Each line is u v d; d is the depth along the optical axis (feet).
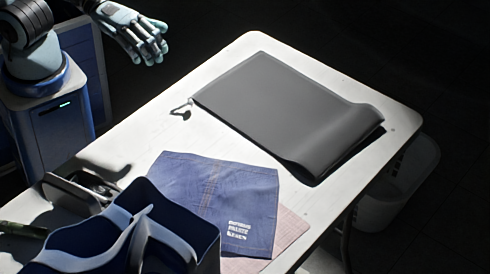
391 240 7.960
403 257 7.794
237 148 5.586
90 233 4.172
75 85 6.640
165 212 4.250
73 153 7.171
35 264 3.844
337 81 6.233
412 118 5.908
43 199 5.142
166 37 10.625
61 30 7.051
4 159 7.682
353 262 7.724
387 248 7.877
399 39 10.771
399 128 5.813
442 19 11.199
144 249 3.260
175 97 6.010
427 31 10.947
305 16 11.143
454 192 8.520
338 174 5.414
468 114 9.562
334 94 6.045
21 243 4.850
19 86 6.378
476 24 11.127
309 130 5.712
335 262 7.717
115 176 5.329
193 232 4.167
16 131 6.651
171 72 10.022
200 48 10.452
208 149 5.568
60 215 5.039
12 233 4.836
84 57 7.469
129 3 11.257
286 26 10.929
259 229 4.982
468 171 8.783
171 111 5.847
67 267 3.529
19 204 5.101
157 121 5.785
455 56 10.501
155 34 5.346
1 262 4.731
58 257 3.639
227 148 5.582
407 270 7.669
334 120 5.774
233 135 5.692
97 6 5.430
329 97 6.013
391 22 11.095
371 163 5.511
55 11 8.310
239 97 5.982
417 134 5.894
